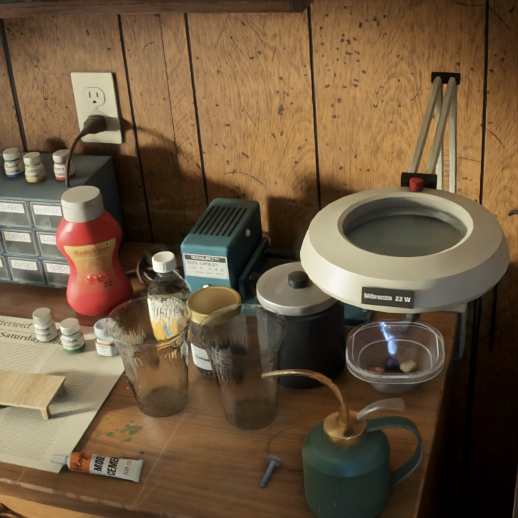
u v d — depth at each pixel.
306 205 1.283
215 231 1.175
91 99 1.286
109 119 1.297
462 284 0.662
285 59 1.175
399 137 1.186
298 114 1.211
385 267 0.669
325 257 0.694
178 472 0.934
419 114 1.160
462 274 0.661
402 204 0.771
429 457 0.928
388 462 0.845
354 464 0.814
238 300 1.042
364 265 0.675
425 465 0.915
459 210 0.737
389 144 1.195
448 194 0.768
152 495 0.905
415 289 0.657
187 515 0.878
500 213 1.199
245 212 1.215
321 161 1.239
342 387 1.039
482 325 1.301
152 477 0.929
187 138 1.282
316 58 1.161
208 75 1.219
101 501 0.903
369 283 0.666
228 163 1.284
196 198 1.331
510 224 1.203
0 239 1.268
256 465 0.935
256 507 0.881
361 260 0.680
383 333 1.126
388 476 0.857
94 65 1.262
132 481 0.925
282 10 1.004
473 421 1.399
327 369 1.033
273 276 1.041
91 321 1.198
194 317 1.031
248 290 1.191
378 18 1.108
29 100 1.326
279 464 0.925
